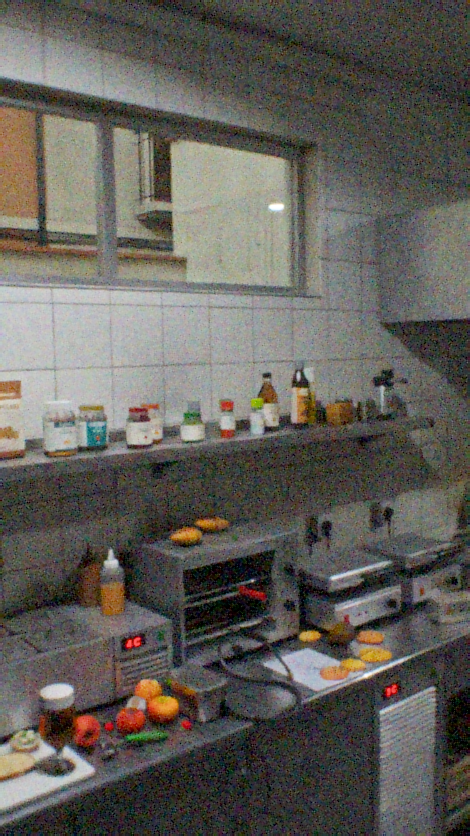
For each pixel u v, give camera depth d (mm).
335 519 3185
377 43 2907
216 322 2742
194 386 2696
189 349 2674
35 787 1685
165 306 2602
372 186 3220
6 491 2282
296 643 2538
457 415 3683
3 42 2200
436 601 2702
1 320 2245
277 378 2939
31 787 1685
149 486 2600
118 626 2163
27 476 2021
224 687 2215
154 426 2427
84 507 2449
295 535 2538
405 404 3431
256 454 2893
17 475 2003
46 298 2330
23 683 1927
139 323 2541
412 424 3020
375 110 3208
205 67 2651
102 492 2489
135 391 2545
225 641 2460
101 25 2394
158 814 1841
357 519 3270
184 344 2659
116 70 2435
